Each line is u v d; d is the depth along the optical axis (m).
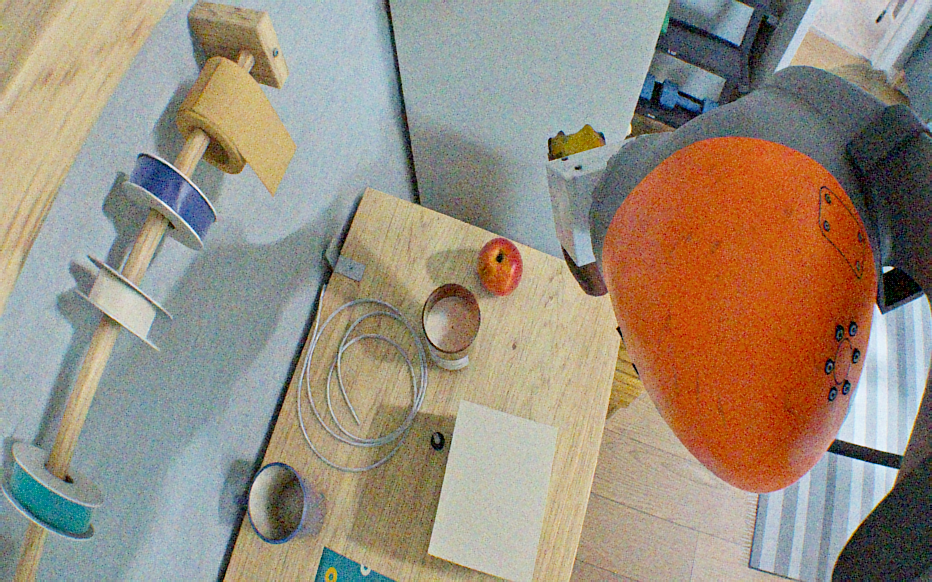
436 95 0.810
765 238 0.152
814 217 0.150
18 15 0.068
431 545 0.521
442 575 0.585
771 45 1.488
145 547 0.426
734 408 0.153
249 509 0.526
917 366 1.537
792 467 0.157
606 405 0.658
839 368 0.147
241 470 0.611
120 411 0.368
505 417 0.571
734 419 0.155
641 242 0.201
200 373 0.482
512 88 0.733
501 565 0.512
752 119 0.183
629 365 1.083
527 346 0.690
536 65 0.678
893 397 1.501
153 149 0.349
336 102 0.645
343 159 0.713
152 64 0.323
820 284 0.145
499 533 0.525
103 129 0.293
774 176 0.161
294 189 0.596
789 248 0.148
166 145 0.363
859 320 0.152
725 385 0.153
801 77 0.188
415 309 0.712
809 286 0.144
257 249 0.545
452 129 0.866
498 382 0.673
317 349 0.692
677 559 1.371
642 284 0.191
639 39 0.574
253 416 0.618
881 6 2.357
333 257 0.721
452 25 0.676
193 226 0.304
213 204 0.446
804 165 0.160
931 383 0.106
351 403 0.665
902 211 0.155
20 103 0.064
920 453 0.092
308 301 0.713
